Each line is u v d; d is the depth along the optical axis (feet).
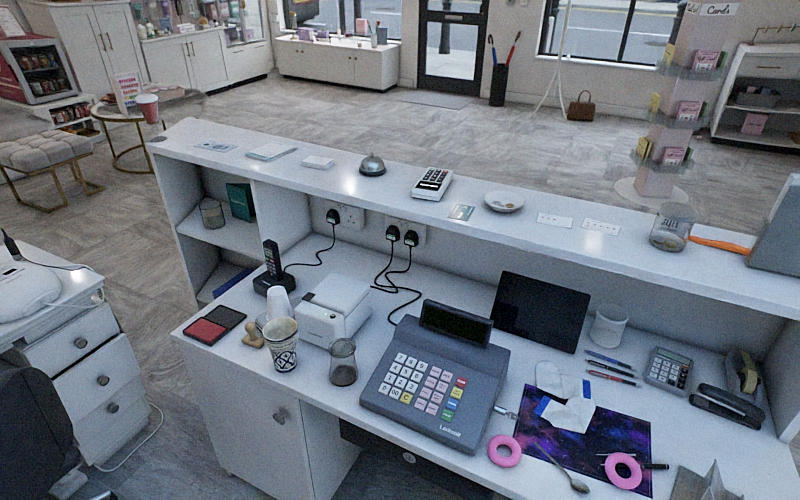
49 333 4.942
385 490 5.761
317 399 3.838
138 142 15.578
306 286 5.094
